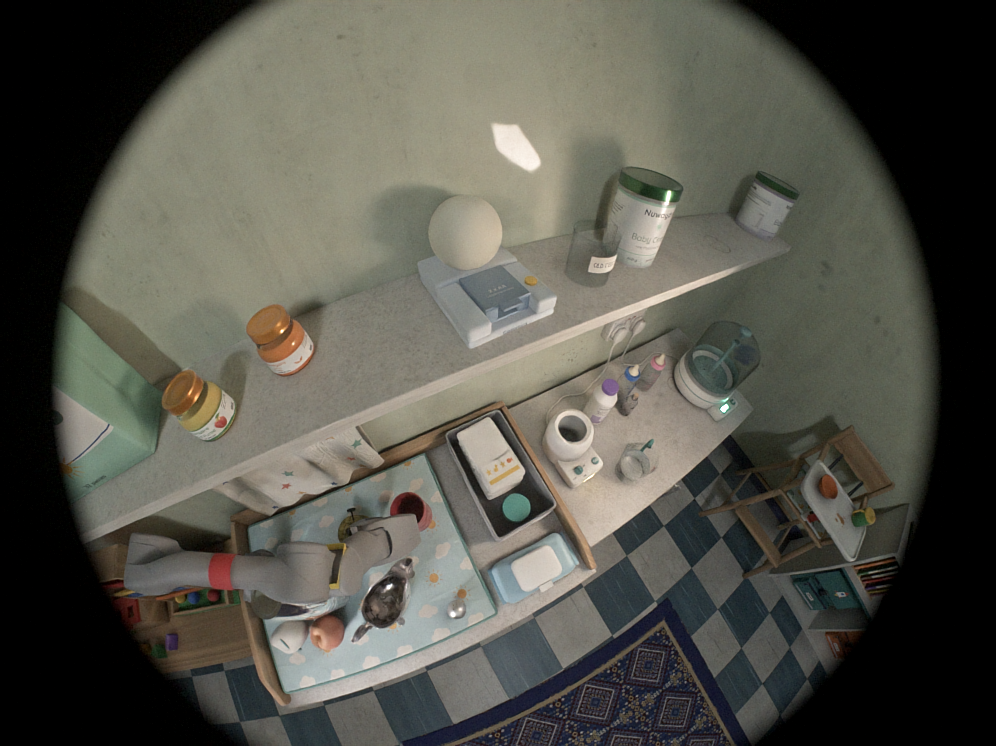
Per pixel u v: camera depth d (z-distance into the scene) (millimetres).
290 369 292
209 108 145
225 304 290
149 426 233
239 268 272
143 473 216
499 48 222
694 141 426
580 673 1046
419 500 686
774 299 1151
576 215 466
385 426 678
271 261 290
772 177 504
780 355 1214
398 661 506
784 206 489
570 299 382
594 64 266
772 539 1349
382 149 264
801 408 1167
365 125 236
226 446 248
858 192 601
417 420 727
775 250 554
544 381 912
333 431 279
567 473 739
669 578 1294
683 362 920
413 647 505
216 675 841
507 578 592
